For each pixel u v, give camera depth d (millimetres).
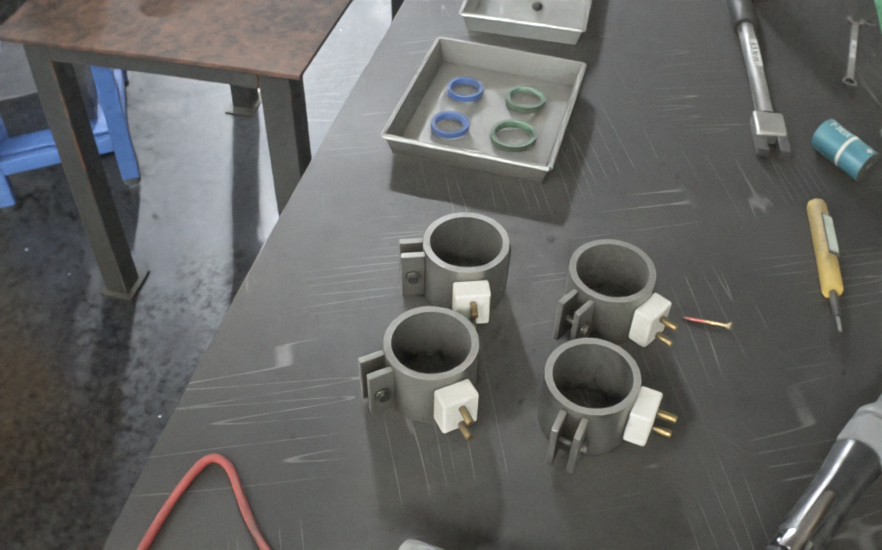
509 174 809
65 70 1396
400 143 814
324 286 718
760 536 573
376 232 760
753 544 569
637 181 811
